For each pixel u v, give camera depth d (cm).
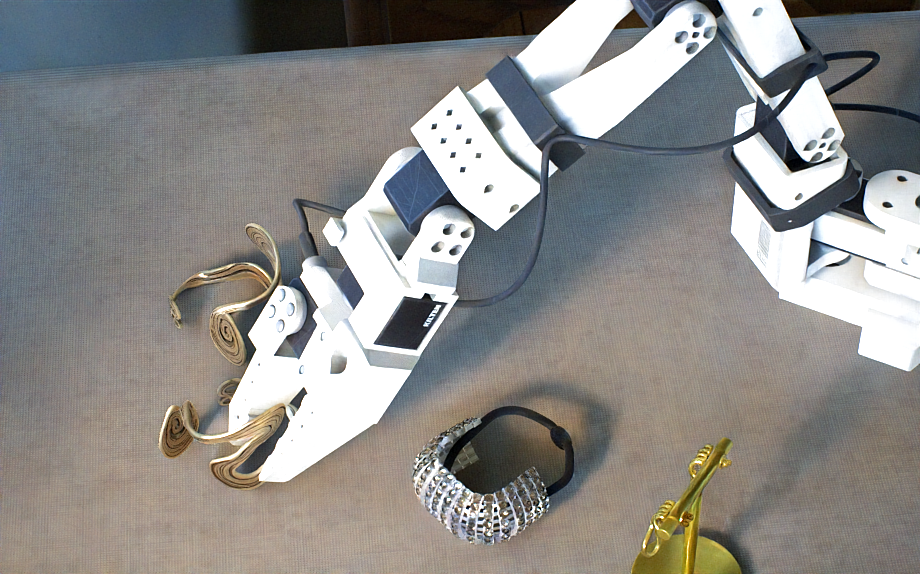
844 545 106.6
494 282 118.5
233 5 200.6
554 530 107.4
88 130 126.5
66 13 215.4
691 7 97.7
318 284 105.2
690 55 98.9
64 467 110.4
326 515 108.2
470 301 102.7
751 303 117.2
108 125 126.7
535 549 106.7
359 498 108.9
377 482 109.5
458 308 117.3
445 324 116.5
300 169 124.4
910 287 113.8
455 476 109.7
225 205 122.6
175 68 128.9
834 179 108.6
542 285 118.3
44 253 120.3
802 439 111.0
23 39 222.2
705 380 113.7
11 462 110.6
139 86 128.2
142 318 117.1
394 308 100.8
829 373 113.9
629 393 113.2
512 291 101.1
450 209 100.2
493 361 114.8
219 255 120.1
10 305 117.8
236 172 124.3
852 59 129.5
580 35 101.0
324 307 104.3
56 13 216.3
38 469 110.3
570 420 112.1
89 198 123.1
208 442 106.6
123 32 212.1
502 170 98.7
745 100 127.7
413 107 127.4
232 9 201.0
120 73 128.7
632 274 118.8
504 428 111.8
